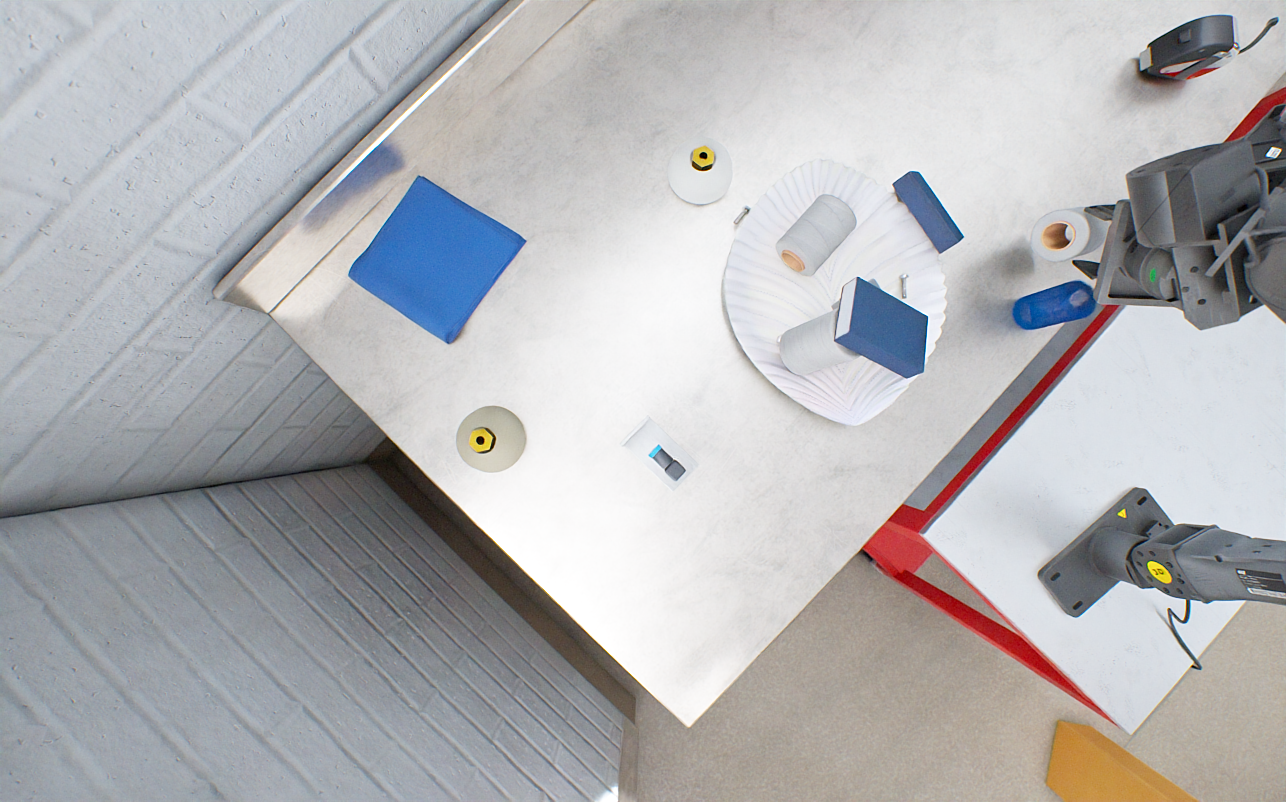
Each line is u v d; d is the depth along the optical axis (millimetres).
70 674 516
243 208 551
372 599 980
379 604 984
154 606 642
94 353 536
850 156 674
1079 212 565
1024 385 1241
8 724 450
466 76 620
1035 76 681
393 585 1065
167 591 671
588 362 659
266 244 585
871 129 676
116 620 593
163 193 472
